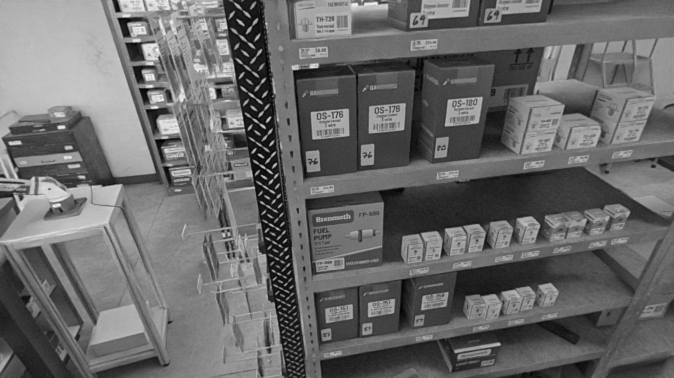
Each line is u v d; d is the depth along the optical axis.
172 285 2.704
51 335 2.148
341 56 0.760
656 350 1.619
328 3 0.725
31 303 1.920
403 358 1.524
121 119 3.656
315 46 0.742
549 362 1.501
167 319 2.304
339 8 0.733
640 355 1.602
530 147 0.977
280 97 0.778
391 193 1.441
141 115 3.583
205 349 2.241
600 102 1.022
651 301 1.687
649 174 3.822
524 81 1.225
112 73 3.437
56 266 2.922
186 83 0.824
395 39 0.762
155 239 3.172
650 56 3.820
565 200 1.361
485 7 0.779
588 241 1.175
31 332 1.716
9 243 1.551
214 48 0.899
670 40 3.725
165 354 2.114
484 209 1.329
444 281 1.185
